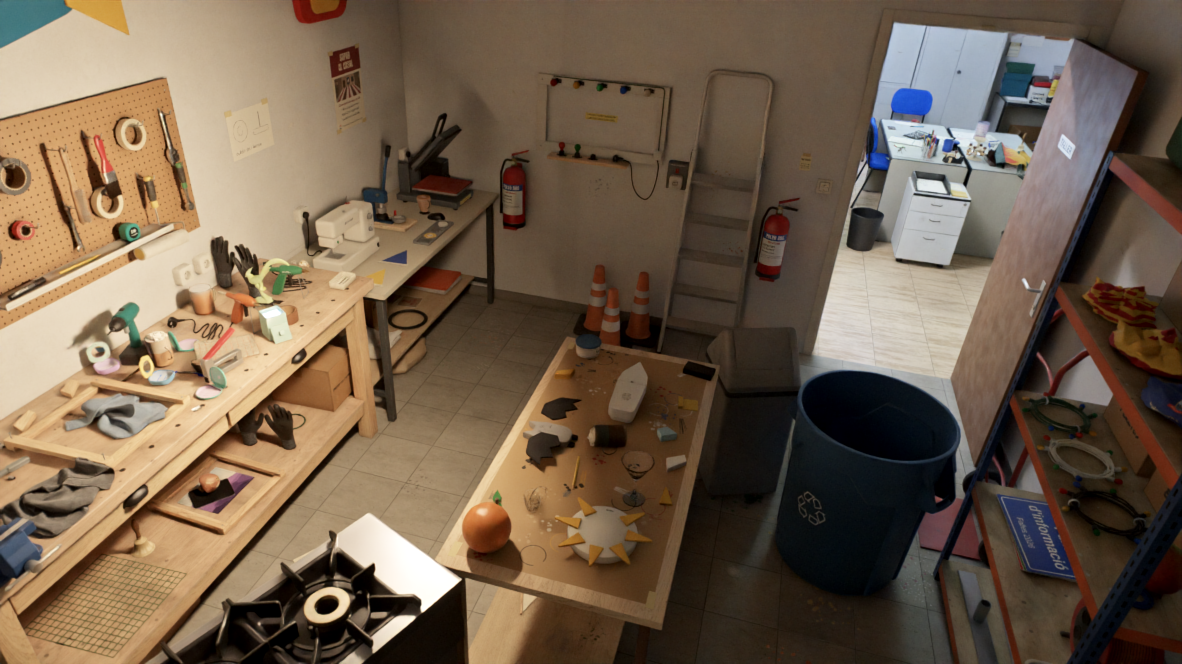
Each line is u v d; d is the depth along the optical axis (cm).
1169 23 304.7
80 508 216.4
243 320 313.5
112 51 266.5
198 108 310.4
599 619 276.6
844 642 296.3
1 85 231.1
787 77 408.6
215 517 304.9
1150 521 219.8
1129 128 322.6
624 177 462.1
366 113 436.1
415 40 456.7
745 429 344.5
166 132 291.2
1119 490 231.1
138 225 288.7
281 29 351.3
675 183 446.6
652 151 449.3
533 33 435.0
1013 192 603.1
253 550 322.5
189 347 293.1
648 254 482.9
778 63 406.5
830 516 298.1
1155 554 173.8
